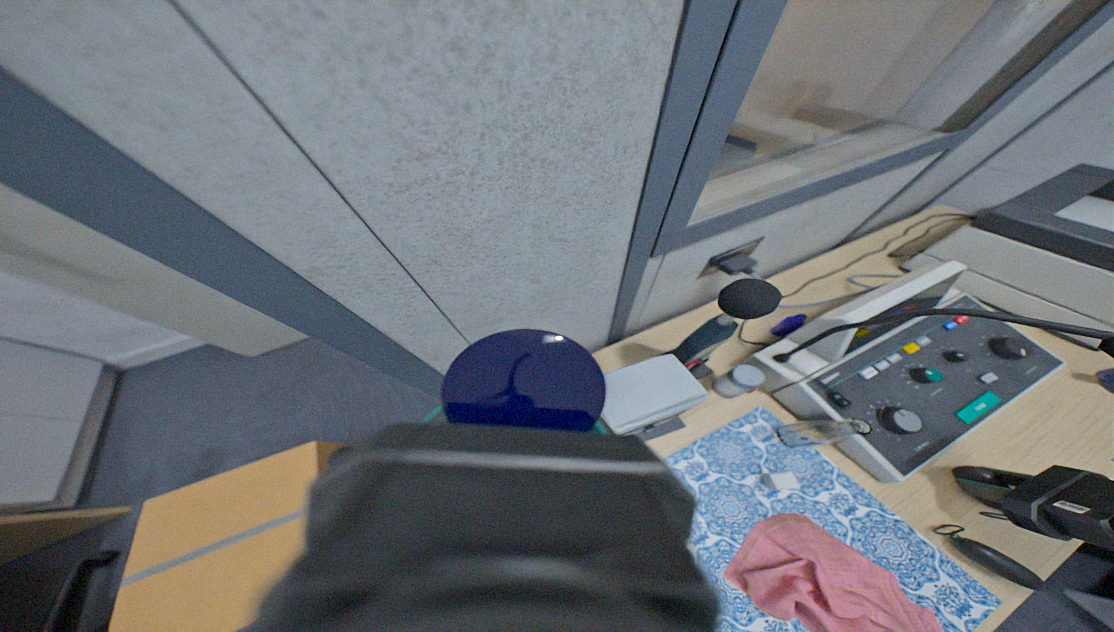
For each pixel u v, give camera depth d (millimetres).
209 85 122
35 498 1013
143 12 103
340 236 198
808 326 475
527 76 168
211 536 788
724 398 528
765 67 897
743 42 201
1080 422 470
